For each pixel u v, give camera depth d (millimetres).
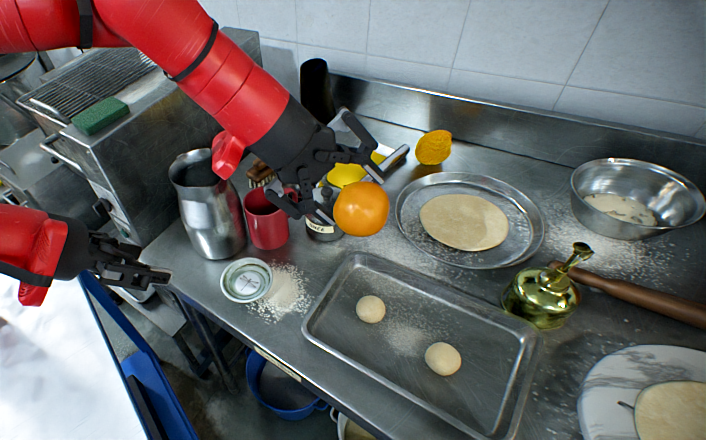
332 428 1283
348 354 578
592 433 437
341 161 431
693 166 633
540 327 551
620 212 649
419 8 768
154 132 795
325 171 444
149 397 1304
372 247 703
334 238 718
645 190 655
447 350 524
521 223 682
